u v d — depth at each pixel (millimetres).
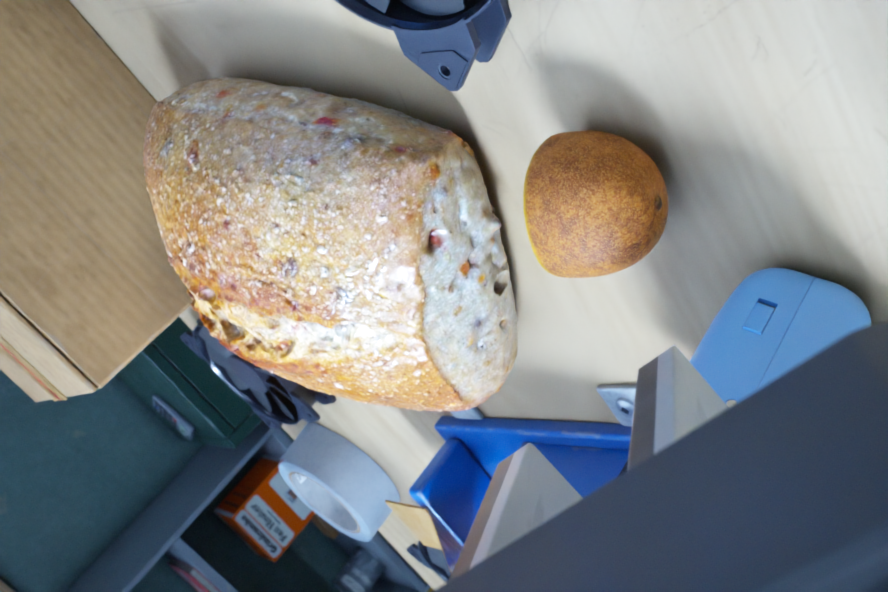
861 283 287
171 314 491
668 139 293
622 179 273
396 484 745
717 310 339
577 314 399
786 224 288
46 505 2212
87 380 461
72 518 2248
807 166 267
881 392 57
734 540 56
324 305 347
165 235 396
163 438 2410
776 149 270
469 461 558
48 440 2226
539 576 71
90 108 478
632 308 371
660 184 283
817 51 239
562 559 71
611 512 71
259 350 384
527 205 287
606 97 296
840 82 241
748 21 245
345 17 349
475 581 79
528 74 310
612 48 280
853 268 284
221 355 725
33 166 457
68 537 2238
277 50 393
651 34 267
